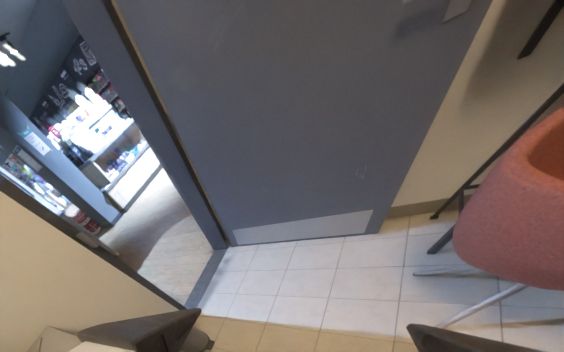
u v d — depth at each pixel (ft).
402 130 2.423
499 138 2.548
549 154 1.507
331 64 2.112
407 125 2.369
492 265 1.764
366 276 3.606
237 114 2.776
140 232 9.891
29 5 11.011
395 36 1.845
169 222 8.882
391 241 3.724
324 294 3.800
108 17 2.258
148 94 2.844
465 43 1.773
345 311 3.465
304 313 3.791
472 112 2.409
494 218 1.511
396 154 2.658
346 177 3.115
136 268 8.058
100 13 2.246
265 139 2.961
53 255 2.332
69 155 10.843
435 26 1.741
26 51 13.508
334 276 3.899
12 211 1.964
